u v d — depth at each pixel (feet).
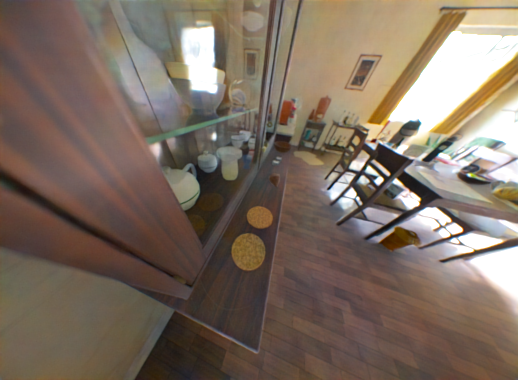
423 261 3.900
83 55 0.178
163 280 0.481
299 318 2.644
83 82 0.184
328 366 2.203
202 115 1.733
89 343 1.214
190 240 0.597
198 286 0.803
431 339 2.582
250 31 2.083
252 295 0.792
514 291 3.459
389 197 3.978
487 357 2.459
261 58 2.254
